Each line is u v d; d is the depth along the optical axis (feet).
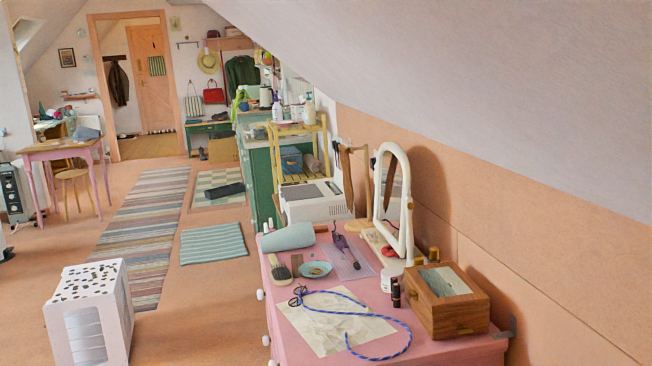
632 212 2.476
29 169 15.269
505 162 3.515
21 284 11.880
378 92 4.537
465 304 3.852
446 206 4.878
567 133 2.039
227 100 25.672
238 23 7.865
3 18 15.749
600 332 2.937
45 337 9.451
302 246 5.847
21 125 16.550
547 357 3.501
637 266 2.598
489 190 4.013
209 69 25.190
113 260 9.329
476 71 2.096
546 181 3.173
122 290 9.078
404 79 3.236
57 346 7.918
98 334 8.065
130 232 14.843
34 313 10.416
